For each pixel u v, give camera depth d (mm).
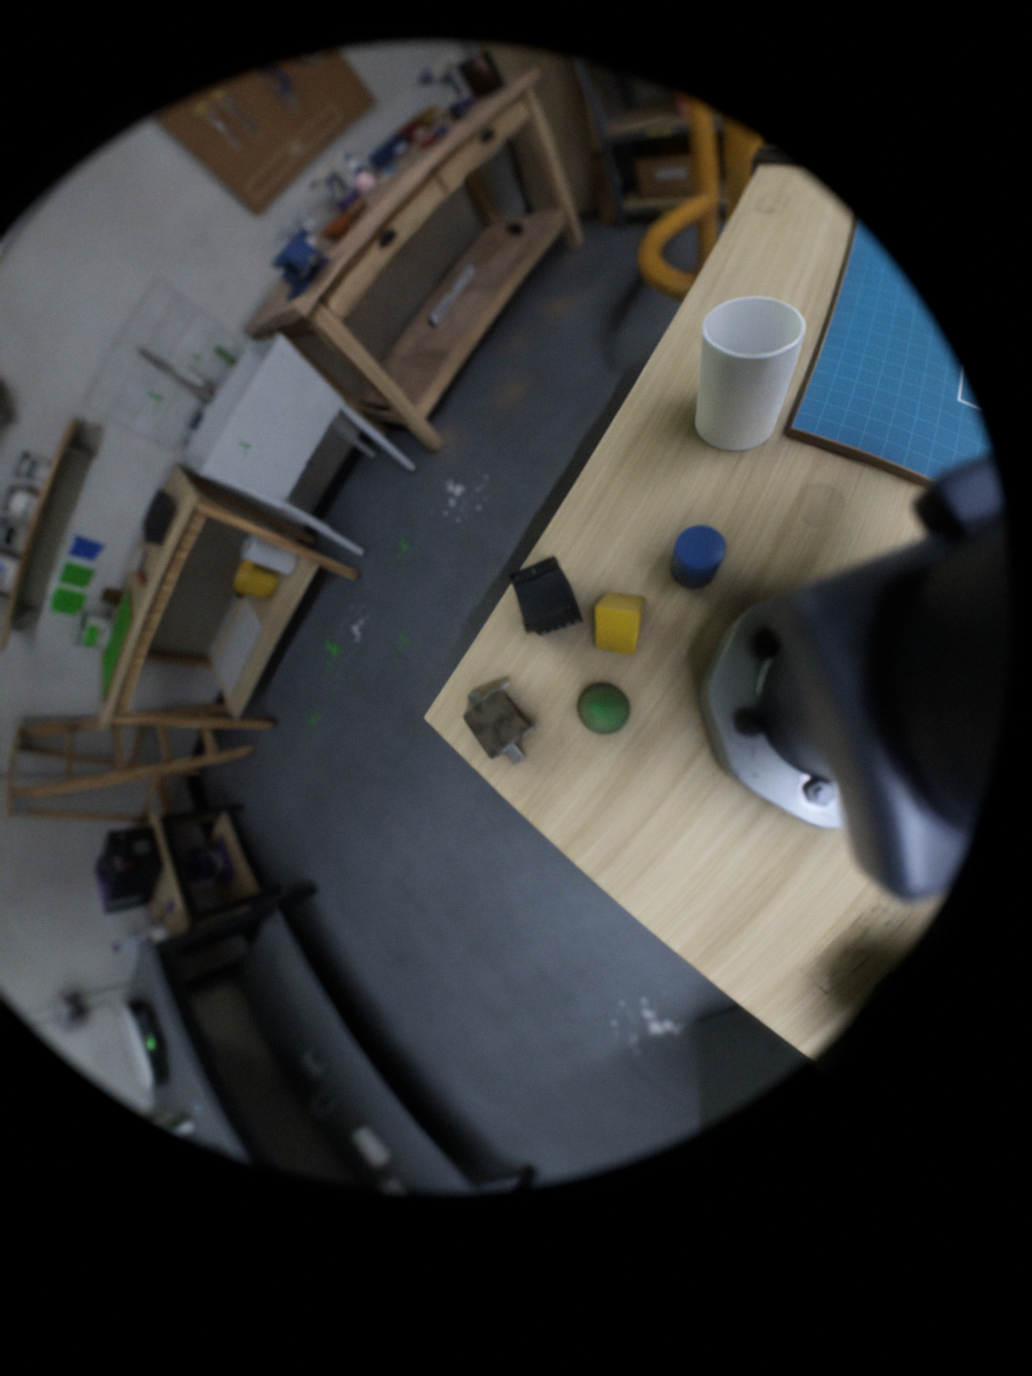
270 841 1636
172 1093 580
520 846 991
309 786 1564
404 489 1695
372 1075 776
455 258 1666
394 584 1566
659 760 249
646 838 239
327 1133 768
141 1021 657
